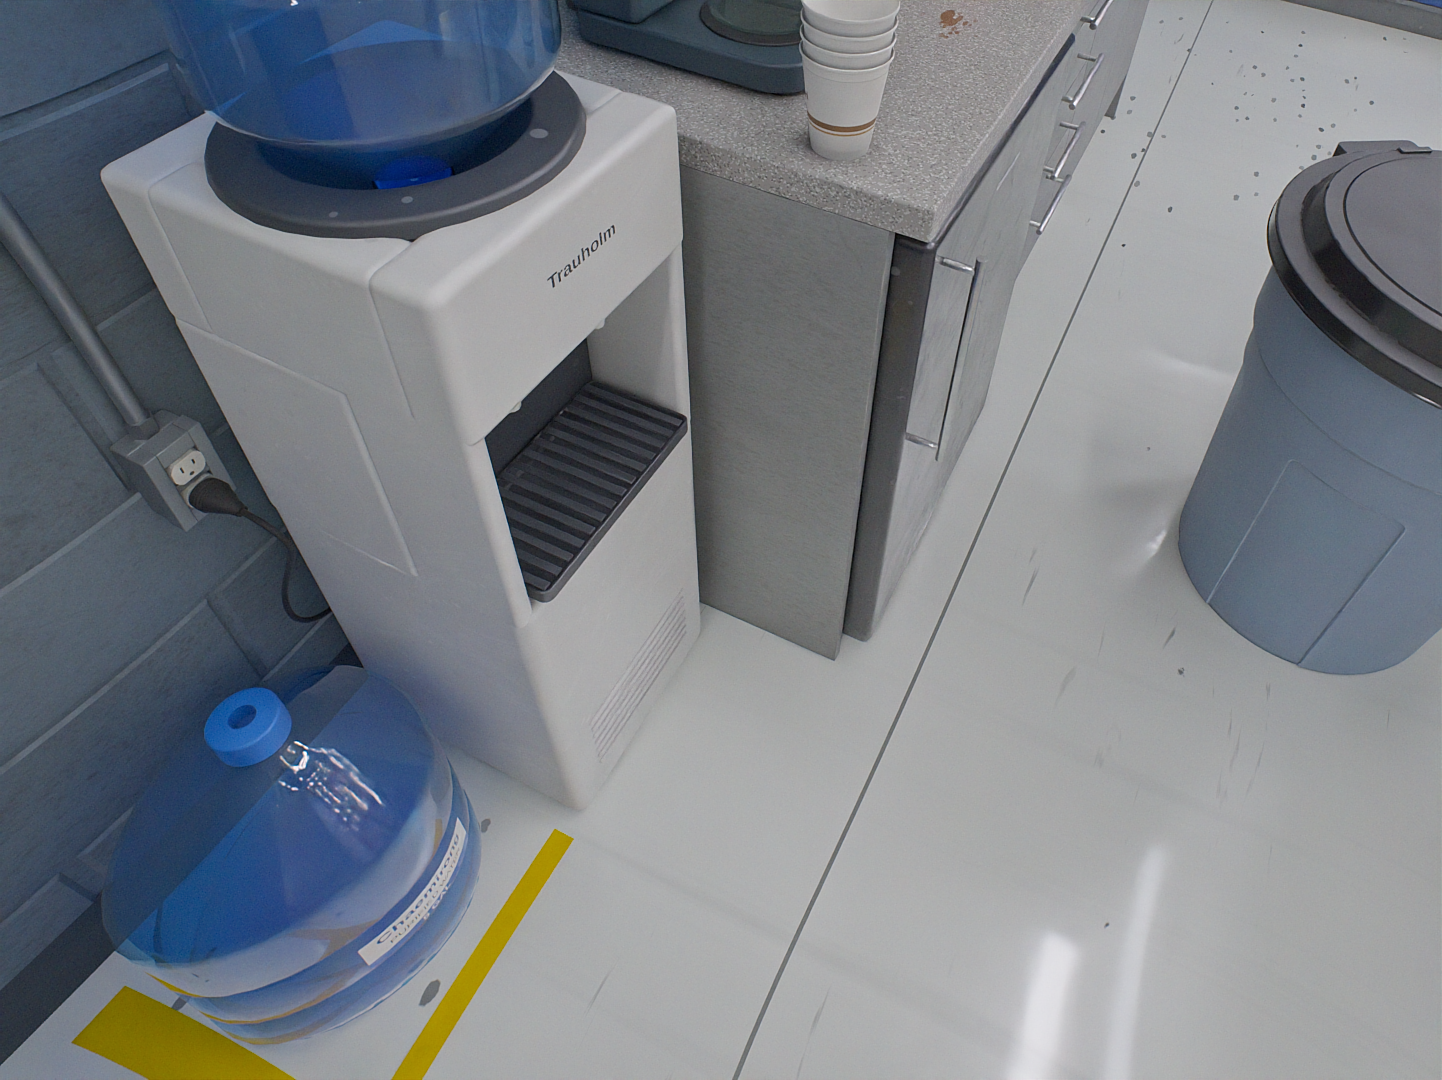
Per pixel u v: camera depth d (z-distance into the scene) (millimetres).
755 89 1039
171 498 941
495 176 763
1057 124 1786
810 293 1043
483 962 1175
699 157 988
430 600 1018
